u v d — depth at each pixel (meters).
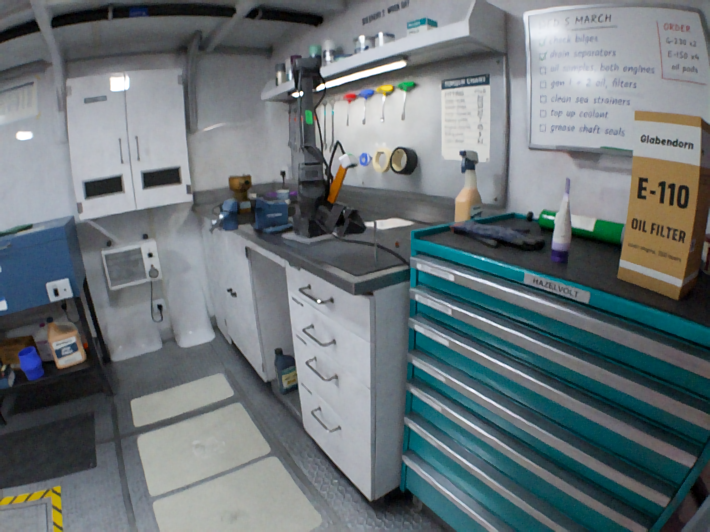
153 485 1.227
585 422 0.574
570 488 0.577
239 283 1.801
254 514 1.148
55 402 1.644
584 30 0.741
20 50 1.132
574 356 0.551
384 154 1.534
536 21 0.845
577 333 0.569
